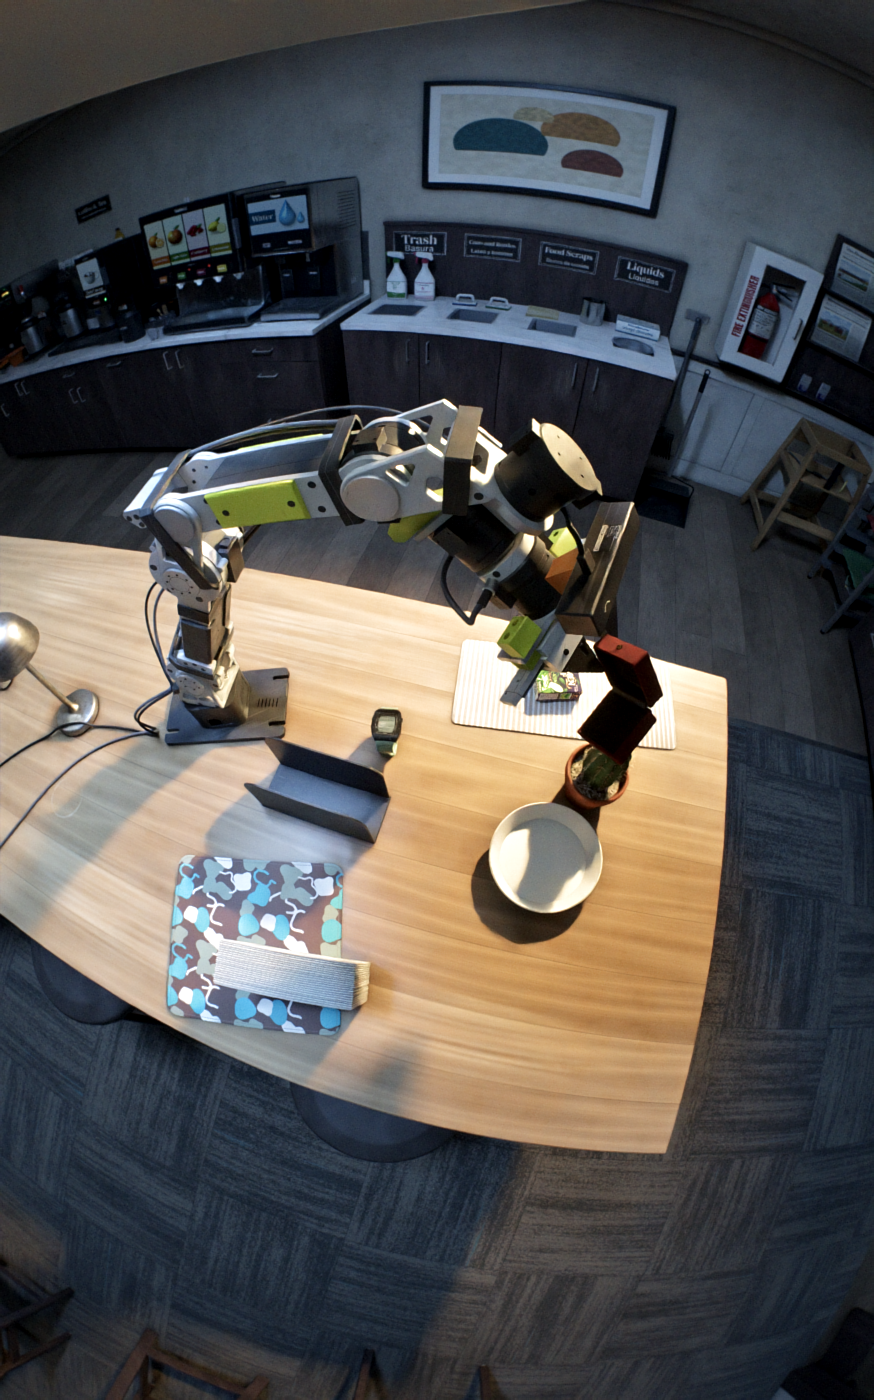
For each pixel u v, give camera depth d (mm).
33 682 781
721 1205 939
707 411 2242
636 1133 480
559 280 1835
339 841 677
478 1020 566
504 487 334
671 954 608
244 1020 541
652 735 772
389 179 1485
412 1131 668
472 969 599
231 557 445
